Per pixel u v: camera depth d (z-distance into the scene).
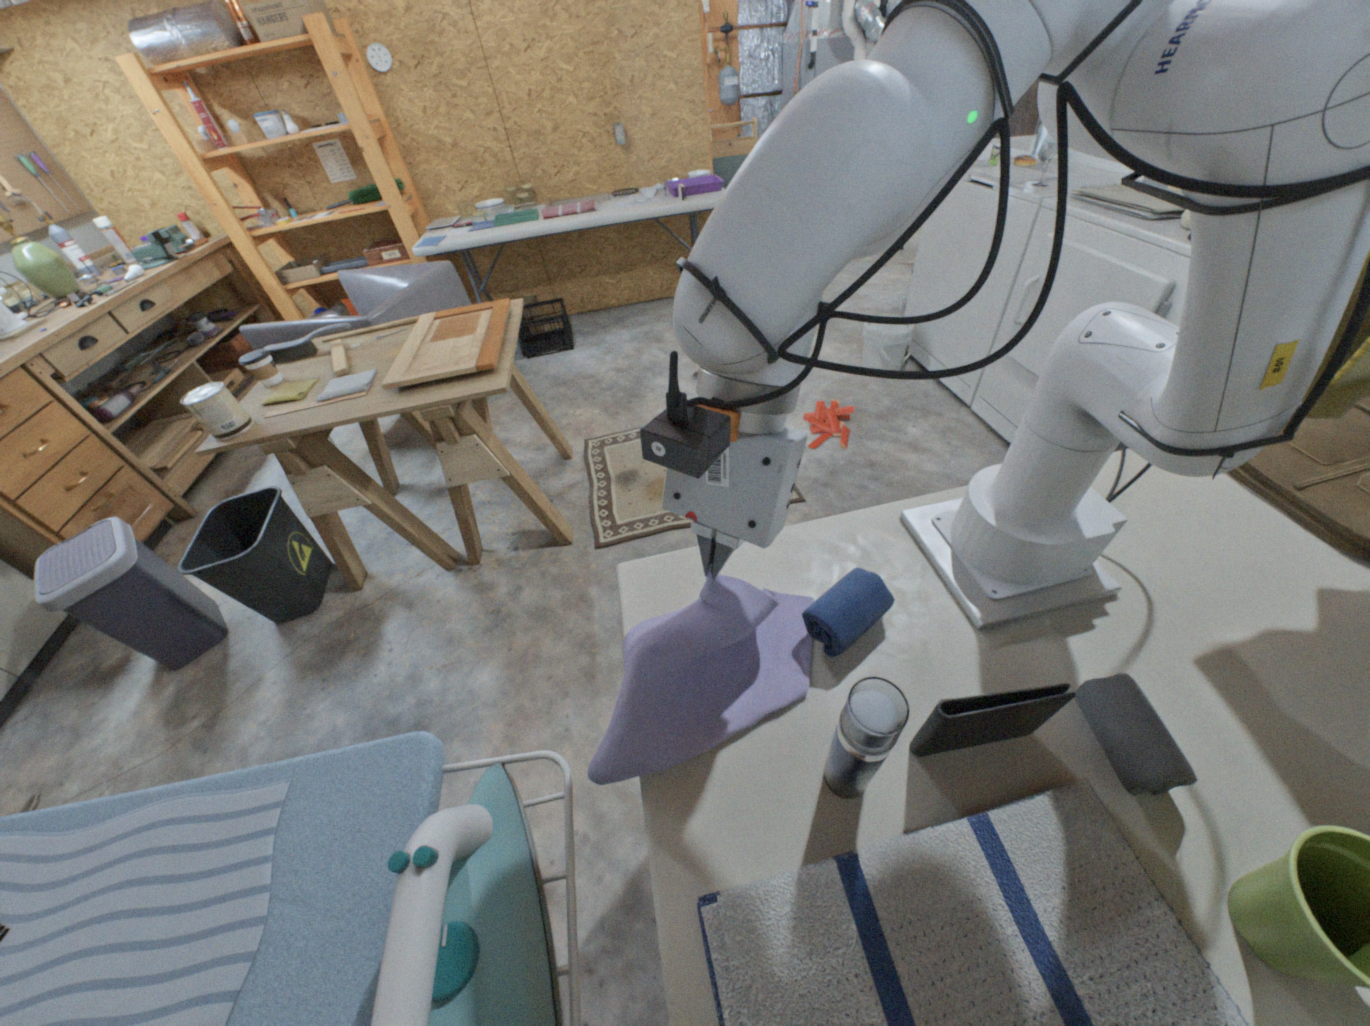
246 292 2.827
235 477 2.387
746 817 0.388
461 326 1.568
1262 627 0.458
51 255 1.860
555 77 2.549
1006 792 0.383
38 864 0.387
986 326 1.993
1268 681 0.420
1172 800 0.364
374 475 2.283
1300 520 0.541
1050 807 0.351
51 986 0.324
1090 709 0.389
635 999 0.928
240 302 2.928
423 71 2.405
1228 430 0.263
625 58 2.557
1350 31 0.143
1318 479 0.548
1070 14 0.201
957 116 0.225
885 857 0.342
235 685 1.515
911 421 2.224
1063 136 0.226
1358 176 0.161
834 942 0.311
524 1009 0.291
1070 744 0.403
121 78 2.113
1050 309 1.620
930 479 1.937
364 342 1.653
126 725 1.434
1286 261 0.192
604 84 2.617
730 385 0.319
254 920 0.355
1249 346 0.223
